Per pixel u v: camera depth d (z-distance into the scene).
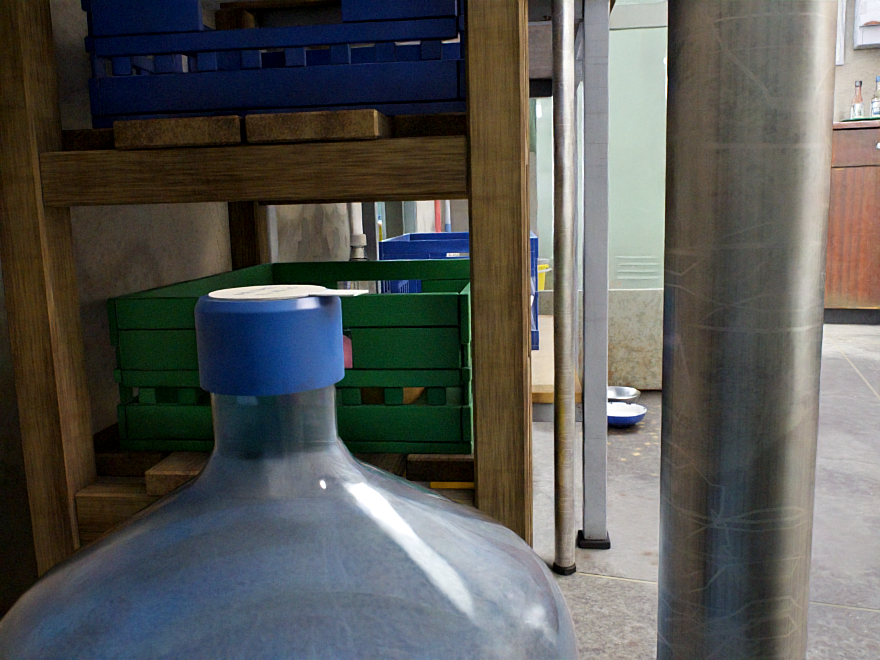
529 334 1.016
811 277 0.135
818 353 0.140
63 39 0.775
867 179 3.099
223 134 0.555
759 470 0.138
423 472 0.620
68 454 0.613
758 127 0.129
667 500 0.152
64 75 0.777
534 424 1.903
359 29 0.581
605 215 1.132
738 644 0.144
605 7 1.086
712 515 0.142
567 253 1.053
